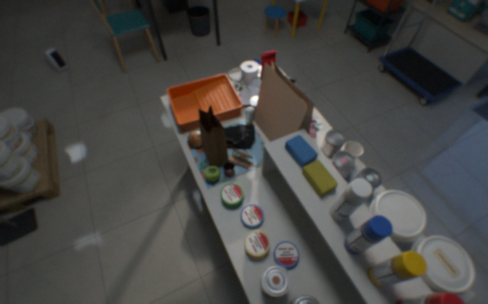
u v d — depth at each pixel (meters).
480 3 2.538
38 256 1.739
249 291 0.960
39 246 1.776
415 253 0.614
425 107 2.601
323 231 0.851
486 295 1.648
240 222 1.108
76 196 1.994
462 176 2.152
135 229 1.859
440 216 1.951
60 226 1.859
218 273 1.705
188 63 2.928
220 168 1.254
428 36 2.890
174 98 1.514
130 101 2.578
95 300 1.601
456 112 2.571
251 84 1.574
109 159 2.190
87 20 3.428
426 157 2.255
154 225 1.878
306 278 0.988
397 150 2.292
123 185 2.054
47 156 2.030
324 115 2.512
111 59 2.955
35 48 3.067
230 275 1.700
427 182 2.115
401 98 2.667
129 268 1.711
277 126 1.219
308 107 1.033
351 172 1.256
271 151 1.027
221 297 1.626
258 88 1.565
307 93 2.682
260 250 0.996
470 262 0.876
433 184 2.105
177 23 3.401
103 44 3.120
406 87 2.765
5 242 1.760
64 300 1.596
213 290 1.648
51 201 1.966
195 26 3.094
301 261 1.023
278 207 1.149
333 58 3.025
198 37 3.222
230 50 3.078
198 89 1.526
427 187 2.089
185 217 1.916
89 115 2.467
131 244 1.799
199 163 1.268
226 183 1.212
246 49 3.094
